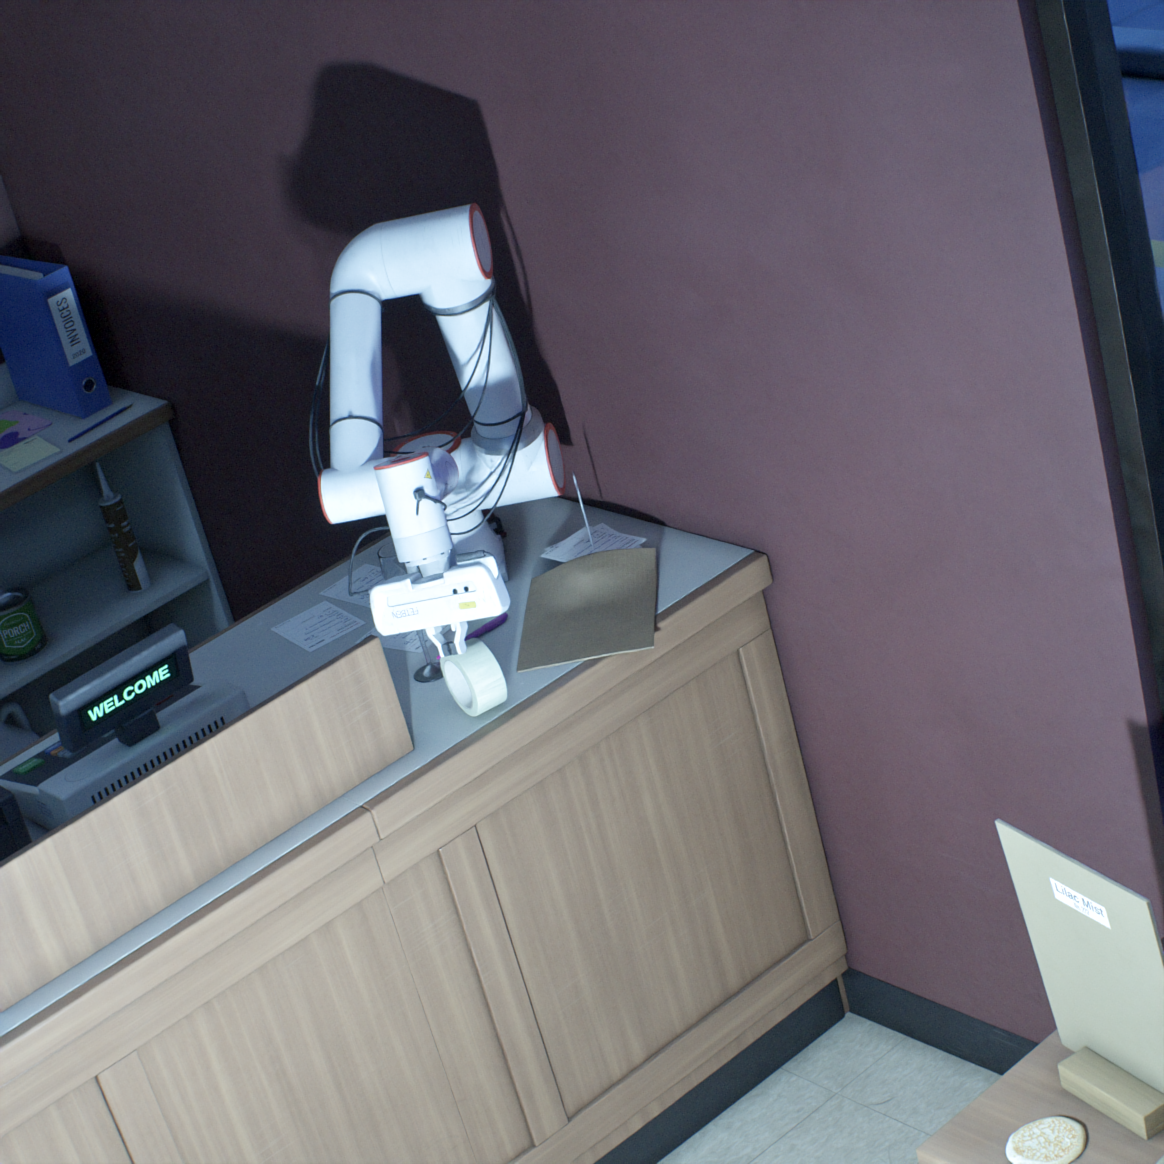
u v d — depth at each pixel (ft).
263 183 15.824
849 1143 14.211
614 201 13.354
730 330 13.152
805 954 14.754
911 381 12.320
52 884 11.643
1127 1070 11.588
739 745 14.140
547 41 13.135
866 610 13.399
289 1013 12.527
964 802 13.535
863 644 13.550
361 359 12.904
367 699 12.597
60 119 17.407
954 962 14.269
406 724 12.784
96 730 12.773
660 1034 14.189
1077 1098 11.730
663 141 12.837
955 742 13.358
